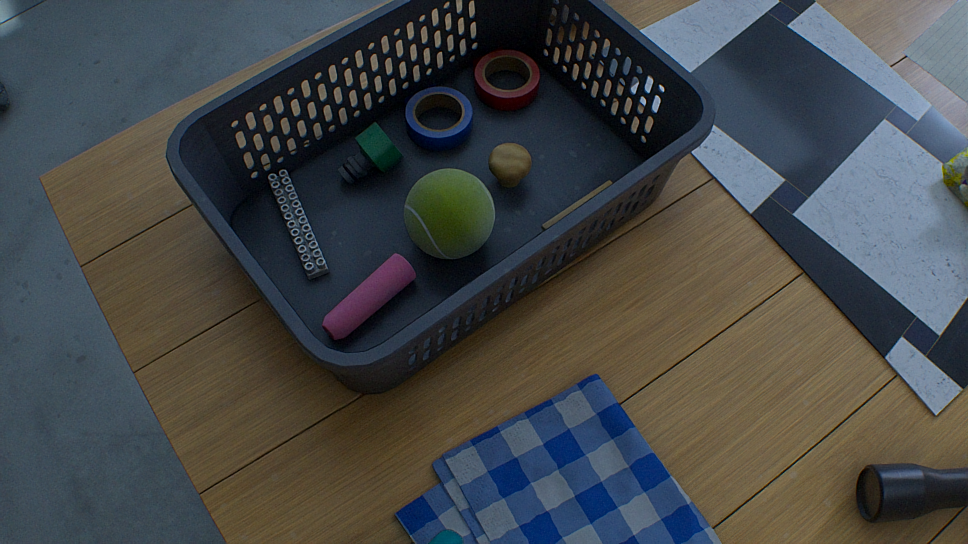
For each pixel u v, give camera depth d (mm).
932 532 564
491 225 629
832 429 602
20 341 1459
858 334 639
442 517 565
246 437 589
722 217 687
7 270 1529
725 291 654
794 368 624
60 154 1661
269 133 653
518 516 564
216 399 602
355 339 624
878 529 565
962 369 623
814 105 745
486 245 664
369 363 511
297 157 691
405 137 712
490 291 545
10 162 1650
